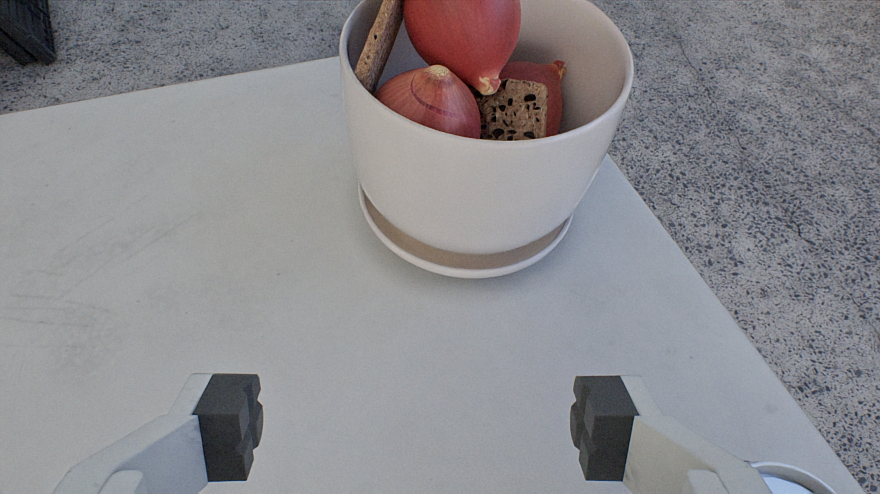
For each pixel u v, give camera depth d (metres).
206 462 0.135
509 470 0.361
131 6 1.875
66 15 1.828
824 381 1.248
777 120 1.734
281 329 0.407
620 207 0.491
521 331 0.417
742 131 1.696
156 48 1.760
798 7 2.101
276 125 0.524
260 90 0.549
